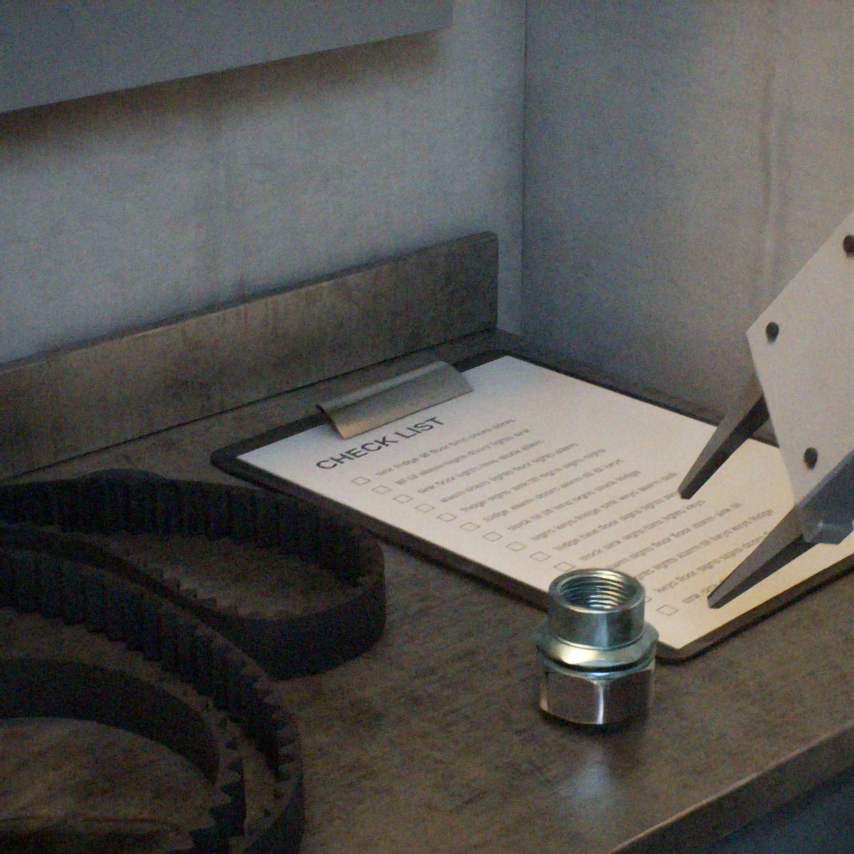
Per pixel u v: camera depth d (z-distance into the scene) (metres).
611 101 1.244
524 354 1.279
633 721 0.887
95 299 1.136
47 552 0.993
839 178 1.131
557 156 1.291
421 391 1.193
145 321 1.162
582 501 1.076
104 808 0.827
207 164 1.158
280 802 0.775
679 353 1.256
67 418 1.127
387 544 1.041
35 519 1.045
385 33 1.150
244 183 1.179
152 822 0.817
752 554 0.786
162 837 0.809
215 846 0.761
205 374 1.180
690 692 0.909
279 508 1.021
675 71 1.200
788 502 1.074
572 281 1.310
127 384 1.146
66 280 1.120
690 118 1.201
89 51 1.030
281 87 1.176
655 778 0.846
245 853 0.748
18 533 0.995
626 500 1.077
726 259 1.208
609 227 1.273
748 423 0.802
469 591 0.995
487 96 1.282
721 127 1.185
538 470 1.111
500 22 1.271
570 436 1.153
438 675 0.923
